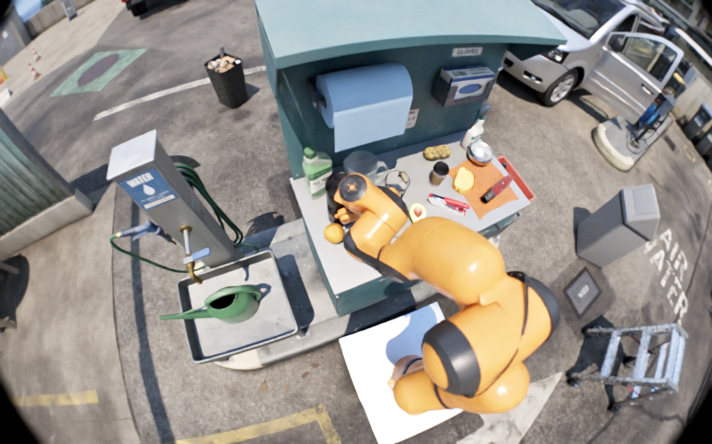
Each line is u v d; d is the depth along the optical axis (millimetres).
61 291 1511
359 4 523
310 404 1397
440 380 286
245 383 1428
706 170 3127
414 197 1090
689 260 1949
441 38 531
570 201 2291
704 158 3388
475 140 1196
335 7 508
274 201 2123
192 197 937
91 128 2550
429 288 1677
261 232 1820
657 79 2003
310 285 1654
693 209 2426
